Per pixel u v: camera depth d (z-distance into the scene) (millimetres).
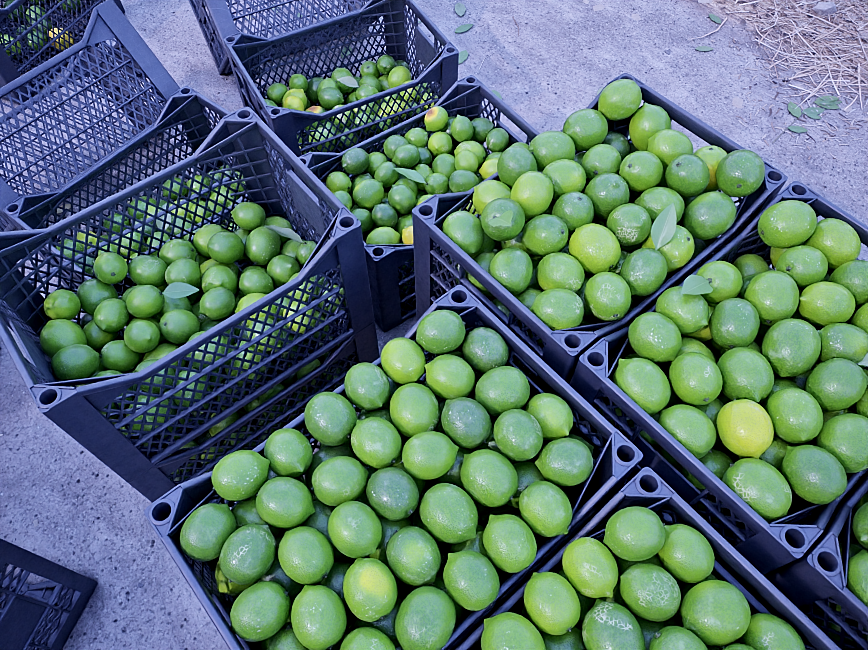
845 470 869
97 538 1382
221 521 809
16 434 1503
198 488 860
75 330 1131
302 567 774
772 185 1104
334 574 813
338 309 1206
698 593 766
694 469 857
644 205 1091
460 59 2187
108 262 1178
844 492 876
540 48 2218
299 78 1929
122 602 1317
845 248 1034
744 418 865
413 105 1885
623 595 779
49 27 2197
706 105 2069
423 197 1521
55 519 1403
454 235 1052
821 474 826
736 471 849
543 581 774
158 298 1155
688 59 2188
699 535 801
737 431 866
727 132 2007
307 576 777
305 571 775
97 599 1320
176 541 833
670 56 2196
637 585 765
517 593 811
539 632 798
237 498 835
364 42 2239
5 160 1502
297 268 1275
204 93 2104
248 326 1230
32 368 967
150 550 1370
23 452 1481
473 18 2306
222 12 1800
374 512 822
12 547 1063
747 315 950
